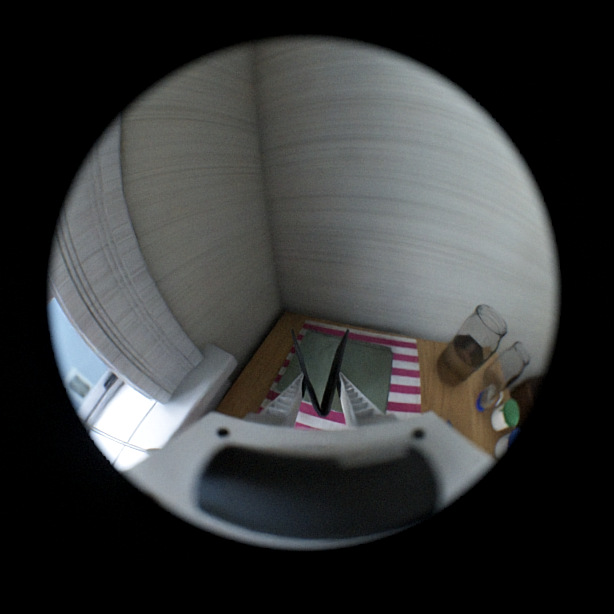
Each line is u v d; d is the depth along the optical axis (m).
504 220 0.126
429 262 0.264
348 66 0.083
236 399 0.258
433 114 0.096
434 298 0.297
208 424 0.052
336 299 0.416
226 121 0.157
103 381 0.112
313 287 0.424
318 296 0.434
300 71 0.112
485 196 0.133
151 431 0.100
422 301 0.316
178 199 0.153
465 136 0.089
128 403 0.126
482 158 0.094
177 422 0.126
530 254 0.103
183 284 0.195
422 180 0.188
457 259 0.229
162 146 0.095
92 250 0.058
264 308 0.418
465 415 0.149
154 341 0.143
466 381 0.206
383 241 0.287
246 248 0.314
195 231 0.196
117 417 0.093
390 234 0.273
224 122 0.155
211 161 0.175
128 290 0.108
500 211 0.125
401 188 0.215
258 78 0.131
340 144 0.208
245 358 0.366
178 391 0.166
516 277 0.151
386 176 0.214
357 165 0.222
